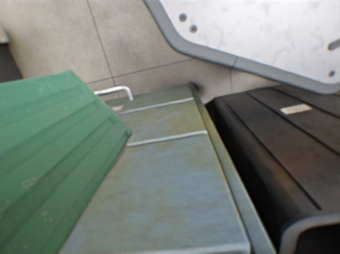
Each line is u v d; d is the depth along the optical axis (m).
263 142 0.228
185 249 0.078
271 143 0.226
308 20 0.152
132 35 0.406
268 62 0.169
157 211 0.101
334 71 0.169
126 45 0.415
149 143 0.186
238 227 0.082
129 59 0.429
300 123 0.252
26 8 0.386
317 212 0.120
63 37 0.411
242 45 0.163
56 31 0.406
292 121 0.257
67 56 0.430
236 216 0.087
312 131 0.227
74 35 0.409
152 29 0.399
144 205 0.107
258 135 0.251
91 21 0.395
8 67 0.415
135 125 0.231
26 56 0.432
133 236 0.089
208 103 0.469
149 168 0.141
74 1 0.378
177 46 0.167
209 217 0.090
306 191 0.147
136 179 0.132
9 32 0.408
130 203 0.111
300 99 0.321
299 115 0.273
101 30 0.403
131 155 0.165
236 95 0.431
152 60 0.428
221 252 0.075
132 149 0.175
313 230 0.385
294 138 0.223
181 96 0.303
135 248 0.083
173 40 0.165
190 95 0.297
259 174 0.194
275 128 0.256
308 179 0.160
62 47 0.421
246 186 0.261
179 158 0.145
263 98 0.374
